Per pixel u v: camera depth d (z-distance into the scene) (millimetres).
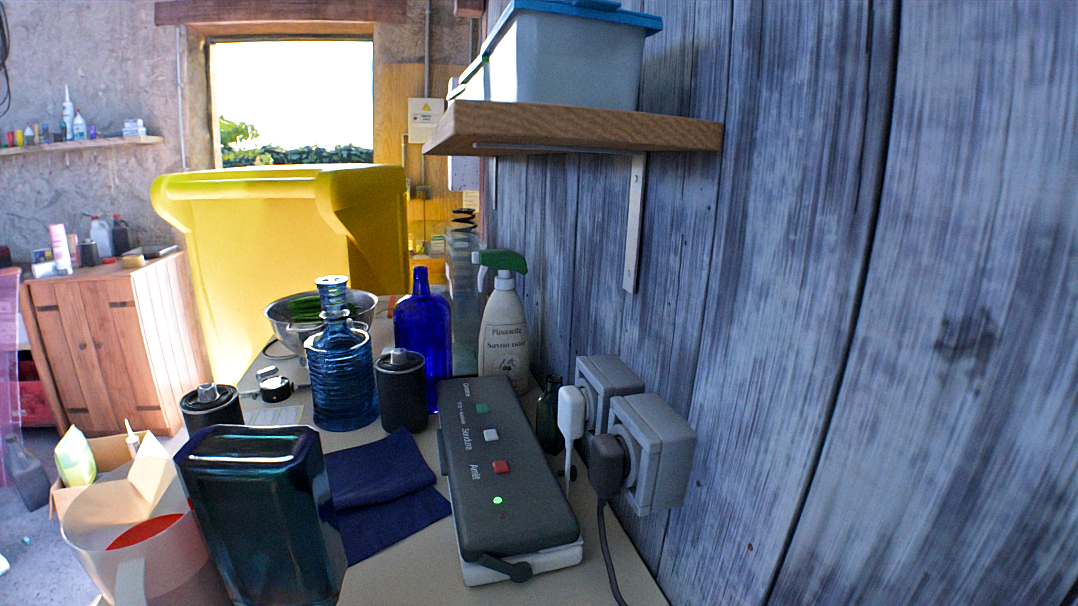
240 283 1664
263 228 1592
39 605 958
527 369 822
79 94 1803
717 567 348
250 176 1533
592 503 565
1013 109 141
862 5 200
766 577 291
